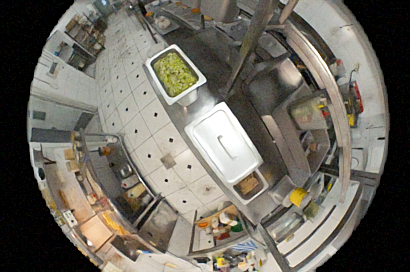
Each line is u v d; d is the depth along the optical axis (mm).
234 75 356
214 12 327
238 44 418
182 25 612
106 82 1457
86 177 463
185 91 344
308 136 499
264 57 494
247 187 445
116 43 1585
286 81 571
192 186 1311
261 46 425
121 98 1422
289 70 550
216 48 584
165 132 1380
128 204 807
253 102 550
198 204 1280
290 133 448
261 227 410
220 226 894
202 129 336
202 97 548
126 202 809
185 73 367
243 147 332
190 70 377
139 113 1400
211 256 399
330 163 616
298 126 540
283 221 442
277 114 485
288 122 423
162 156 1347
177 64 373
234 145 332
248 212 484
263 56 495
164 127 1386
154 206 996
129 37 1591
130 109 1405
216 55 578
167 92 376
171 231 776
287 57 455
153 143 1362
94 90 1377
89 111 1210
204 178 1327
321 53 603
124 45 1560
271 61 412
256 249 404
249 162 327
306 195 274
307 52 154
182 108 541
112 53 1544
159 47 1526
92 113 1295
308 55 157
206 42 589
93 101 1284
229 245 434
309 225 318
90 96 1209
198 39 592
